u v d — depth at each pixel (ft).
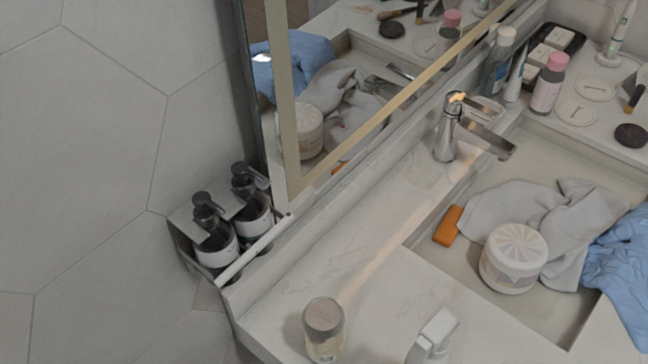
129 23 1.599
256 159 2.472
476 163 3.757
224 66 2.005
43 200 1.672
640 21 4.247
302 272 3.184
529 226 3.568
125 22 1.587
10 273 1.712
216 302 2.844
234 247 2.263
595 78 4.259
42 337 1.964
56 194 1.699
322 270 3.189
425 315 2.986
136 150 1.870
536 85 3.871
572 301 3.260
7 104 1.431
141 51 1.682
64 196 1.727
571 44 4.540
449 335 1.996
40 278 1.820
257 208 2.271
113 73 1.641
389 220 3.415
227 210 2.186
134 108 1.771
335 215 3.328
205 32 1.848
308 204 3.113
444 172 3.666
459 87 3.934
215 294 2.794
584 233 3.439
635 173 3.783
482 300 3.037
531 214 3.707
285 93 2.130
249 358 3.564
